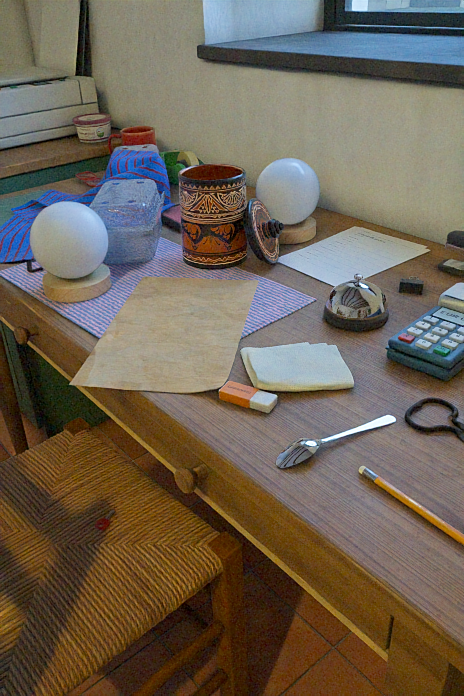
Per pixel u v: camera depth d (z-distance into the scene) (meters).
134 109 1.625
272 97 1.224
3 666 0.728
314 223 1.073
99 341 0.791
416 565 0.480
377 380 0.697
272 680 1.173
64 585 0.818
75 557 0.856
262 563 1.407
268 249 0.958
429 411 0.644
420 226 1.068
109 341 0.790
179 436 0.653
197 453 0.634
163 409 0.668
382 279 0.921
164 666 0.881
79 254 0.852
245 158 1.355
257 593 1.340
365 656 1.206
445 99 0.948
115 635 0.761
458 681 0.544
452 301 0.767
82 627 0.767
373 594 0.480
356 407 0.656
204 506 1.566
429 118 0.980
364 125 1.080
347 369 0.698
